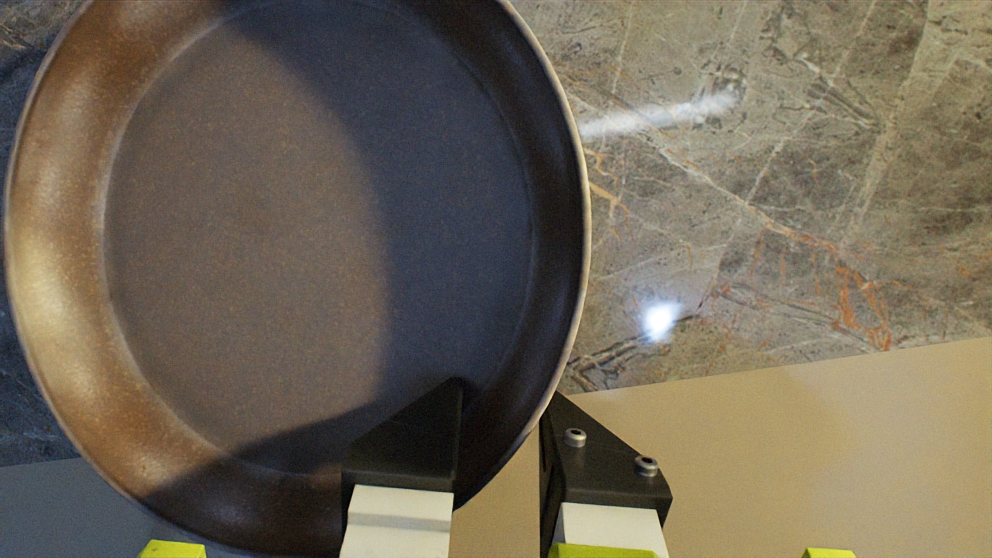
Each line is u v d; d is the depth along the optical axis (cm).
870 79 18.0
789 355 18.9
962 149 17.6
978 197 17.5
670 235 19.4
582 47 19.7
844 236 18.4
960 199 17.6
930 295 17.9
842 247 18.4
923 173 17.8
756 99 18.7
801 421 18.9
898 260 18.1
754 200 18.9
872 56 18.0
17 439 25.4
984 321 17.7
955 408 18.0
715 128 19.0
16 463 25.5
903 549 18.5
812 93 18.4
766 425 19.2
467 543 21.4
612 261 19.9
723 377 19.4
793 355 18.8
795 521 19.1
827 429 18.8
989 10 17.2
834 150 18.3
